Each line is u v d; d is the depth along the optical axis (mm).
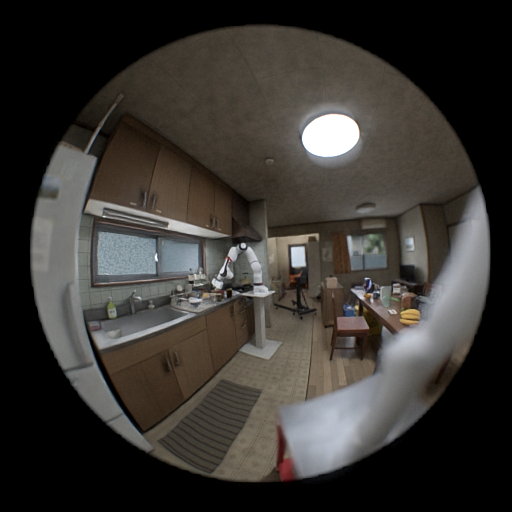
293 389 999
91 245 681
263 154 1415
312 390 946
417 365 96
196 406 753
